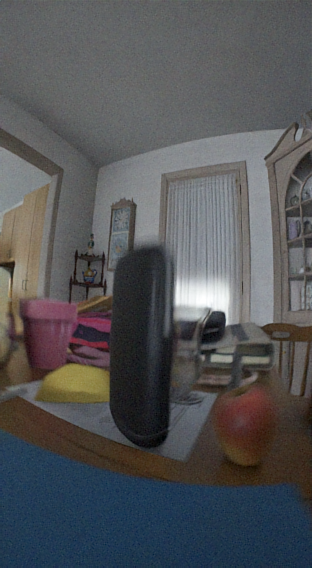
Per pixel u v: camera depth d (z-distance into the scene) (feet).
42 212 7.731
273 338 3.684
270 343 1.960
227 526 0.332
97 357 2.081
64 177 7.264
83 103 5.566
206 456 0.642
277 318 5.579
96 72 4.563
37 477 0.415
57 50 3.684
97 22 3.172
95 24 3.215
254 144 6.315
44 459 0.491
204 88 5.048
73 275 7.775
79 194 8.028
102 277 8.116
